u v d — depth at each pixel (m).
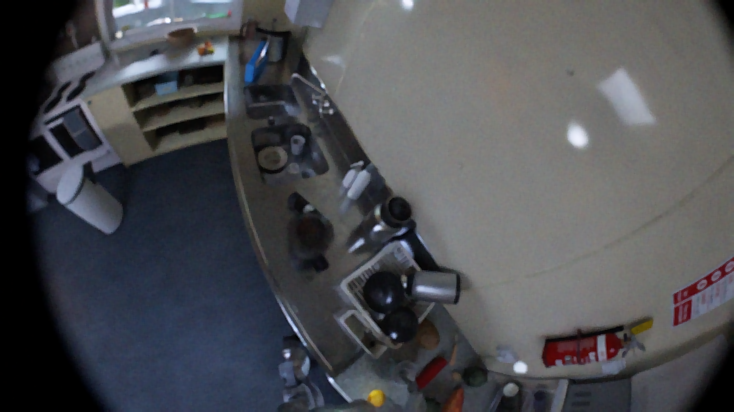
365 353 0.512
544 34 0.264
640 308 0.181
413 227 0.668
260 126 0.779
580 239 0.333
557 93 0.300
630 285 0.219
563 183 0.346
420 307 0.723
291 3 0.679
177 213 0.859
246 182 0.618
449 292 0.571
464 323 0.713
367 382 0.442
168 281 0.606
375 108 0.731
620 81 0.182
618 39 0.145
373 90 0.708
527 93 0.350
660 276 0.147
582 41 0.210
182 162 1.029
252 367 0.670
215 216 1.067
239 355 0.671
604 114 0.235
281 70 1.088
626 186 0.228
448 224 0.639
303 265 0.463
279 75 1.049
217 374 0.490
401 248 0.744
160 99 0.628
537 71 0.313
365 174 0.727
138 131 0.565
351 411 0.202
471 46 0.399
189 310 0.621
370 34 0.621
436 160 0.601
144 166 0.737
